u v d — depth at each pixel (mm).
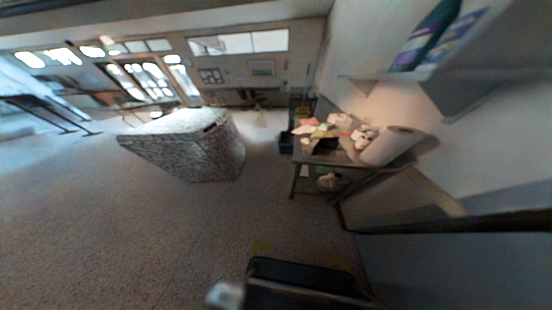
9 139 2501
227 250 805
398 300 502
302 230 899
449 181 336
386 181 548
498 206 254
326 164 526
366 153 509
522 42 248
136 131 763
